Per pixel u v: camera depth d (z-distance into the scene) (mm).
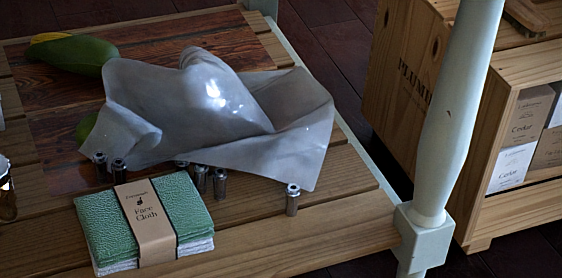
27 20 1820
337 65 1783
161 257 1049
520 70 1176
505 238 1448
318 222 1129
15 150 1192
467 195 1311
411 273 1132
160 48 1393
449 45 923
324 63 1785
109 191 1079
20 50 1360
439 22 1278
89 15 1852
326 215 1139
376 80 1511
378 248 1113
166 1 1916
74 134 1223
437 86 960
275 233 1109
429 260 1128
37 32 1791
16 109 1256
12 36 1774
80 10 1863
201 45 1408
